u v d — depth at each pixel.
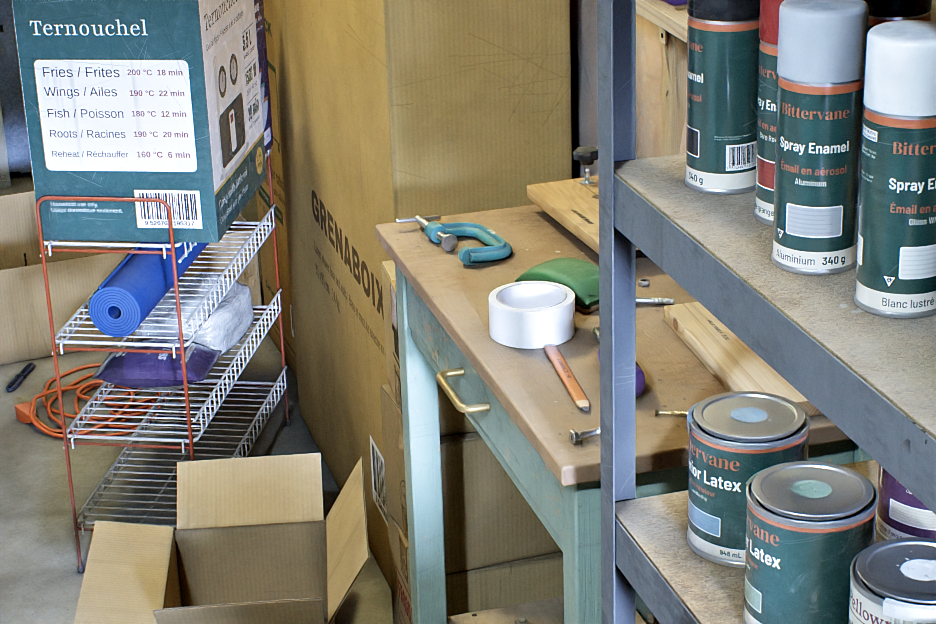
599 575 2.060
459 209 3.051
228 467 3.344
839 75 1.425
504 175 3.051
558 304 2.263
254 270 4.601
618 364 1.835
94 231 3.307
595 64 3.044
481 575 2.993
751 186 1.668
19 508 3.790
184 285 3.791
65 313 4.459
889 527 1.785
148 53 3.174
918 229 1.373
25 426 4.137
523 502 2.974
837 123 1.438
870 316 1.403
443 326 2.380
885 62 1.339
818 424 2.052
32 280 4.404
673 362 2.214
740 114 1.638
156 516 3.741
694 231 1.580
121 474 3.912
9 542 3.663
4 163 5.629
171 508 3.769
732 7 1.603
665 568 1.762
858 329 1.381
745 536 1.747
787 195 1.472
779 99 1.457
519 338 2.260
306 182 3.705
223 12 3.285
